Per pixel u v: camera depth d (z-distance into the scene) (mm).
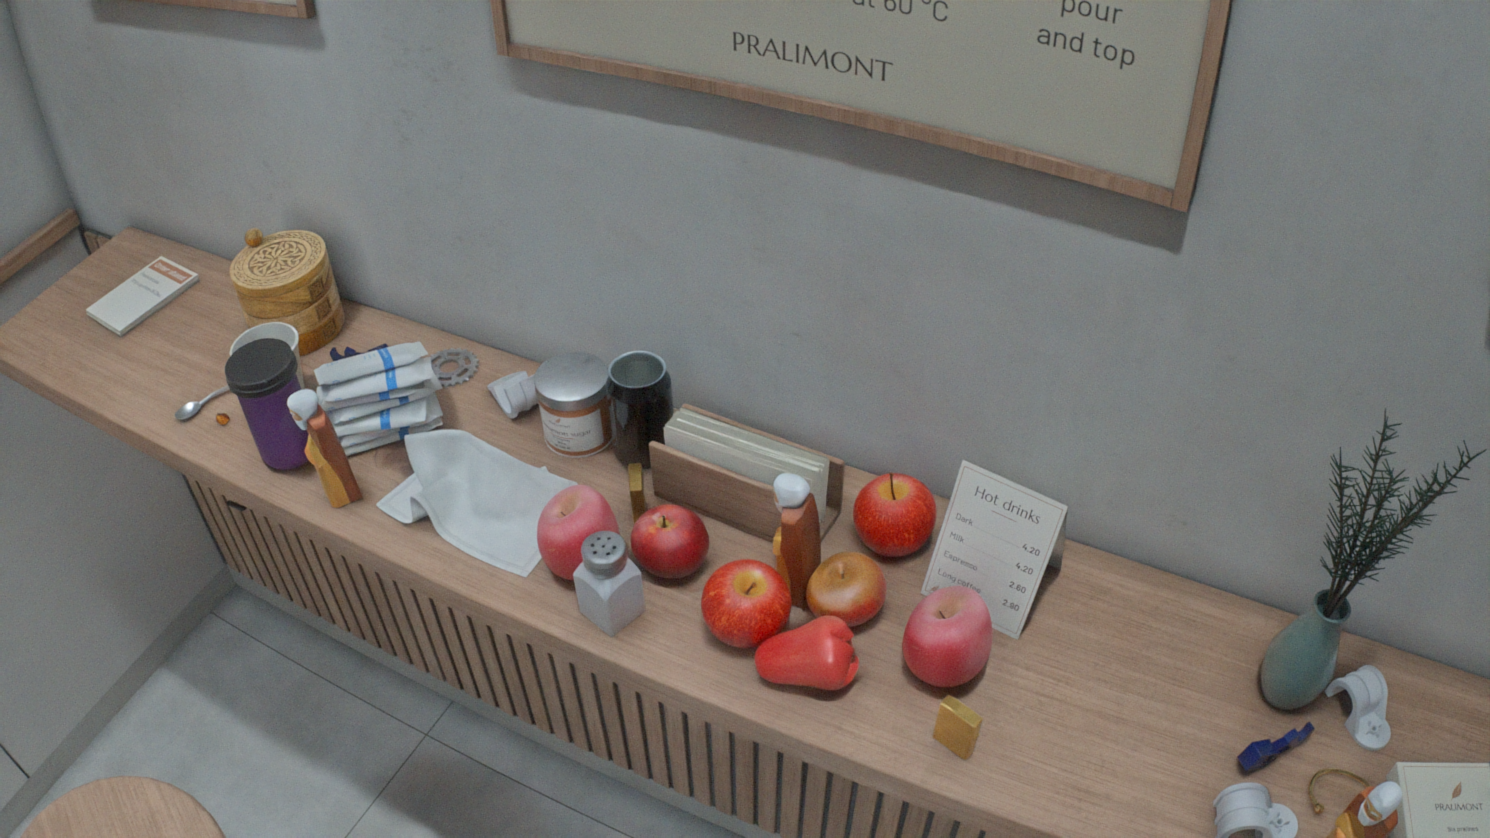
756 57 947
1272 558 1015
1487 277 736
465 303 1364
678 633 1065
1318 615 883
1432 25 649
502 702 2024
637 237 1160
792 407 1209
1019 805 913
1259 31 726
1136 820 891
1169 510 1045
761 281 1119
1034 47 819
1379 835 744
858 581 1033
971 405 1088
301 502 1203
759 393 1219
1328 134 745
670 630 1068
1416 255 761
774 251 1086
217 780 2013
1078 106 833
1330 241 796
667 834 1936
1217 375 927
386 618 2042
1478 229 718
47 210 1673
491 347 1384
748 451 1113
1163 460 1013
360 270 1426
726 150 1037
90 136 1561
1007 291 986
